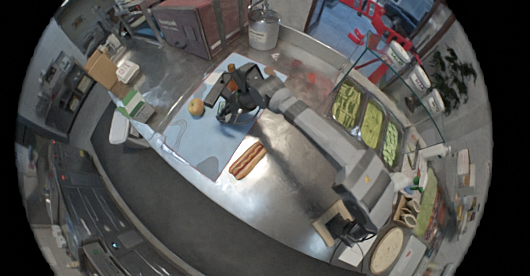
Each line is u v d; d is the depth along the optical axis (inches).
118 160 54.75
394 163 21.77
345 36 79.57
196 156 20.80
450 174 24.82
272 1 64.54
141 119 20.21
